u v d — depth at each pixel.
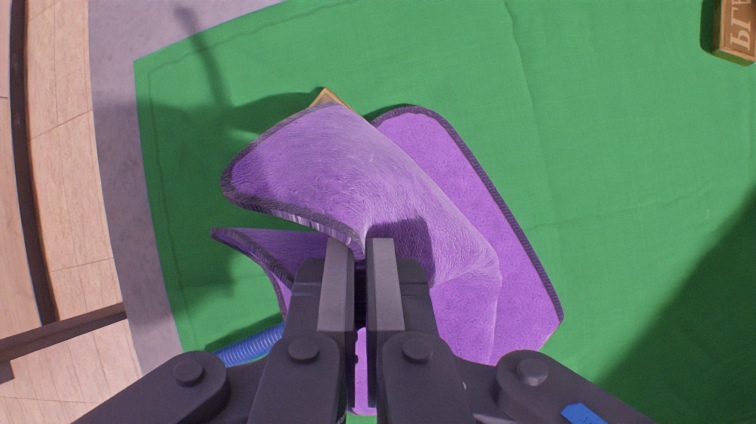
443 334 0.193
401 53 0.204
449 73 0.200
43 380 1.435
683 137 0.181
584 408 0.060
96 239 1.317
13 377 1.469
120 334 1.323
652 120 0.184
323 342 0.074
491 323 0.192
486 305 0.192
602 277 0.193
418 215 0.142
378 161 0.140
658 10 0.178
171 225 0.233
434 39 0.200
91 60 0.241
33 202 1.375
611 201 0.190
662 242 0.186
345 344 0.080
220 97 0.223
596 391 0.064
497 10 0.194
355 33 0.207
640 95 0.184
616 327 0.193
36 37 1.344
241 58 0.219
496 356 0.198
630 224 0.189
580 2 0.186
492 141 0.199
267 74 0.217
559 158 0.193
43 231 1.375
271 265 0.143
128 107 0.236
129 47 0.234
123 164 0.239
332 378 0.067
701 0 0.173
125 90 0.236
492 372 0.075
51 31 1.325
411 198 0.143
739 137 0.175
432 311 0.090
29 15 1.353
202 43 0.223
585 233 0.193
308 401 0.062
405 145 0.194
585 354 0.196
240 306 0.228
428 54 0.201
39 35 1.340
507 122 0.197
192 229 0.231
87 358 1.366
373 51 0.206
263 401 0.062
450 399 0.063
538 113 0.194
